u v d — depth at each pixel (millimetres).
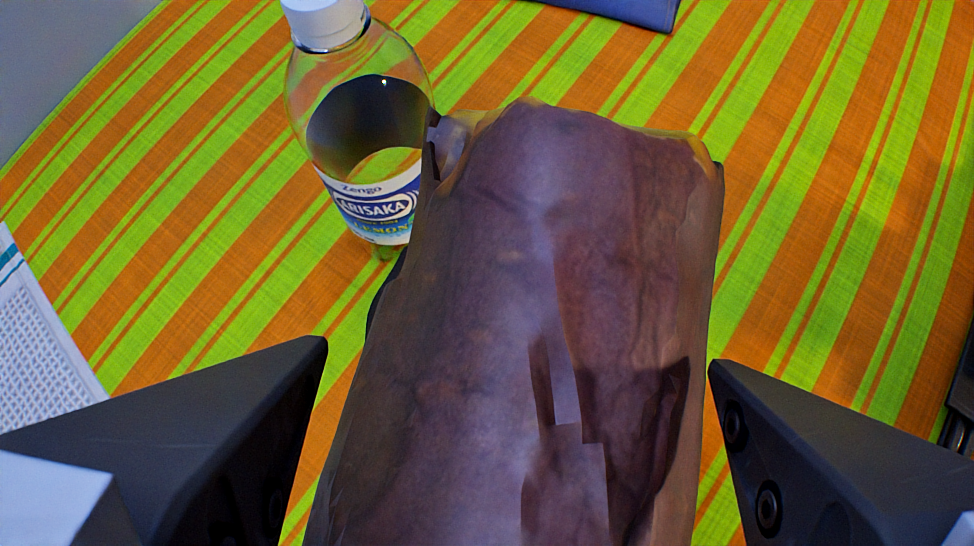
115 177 470
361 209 335
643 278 97
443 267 104
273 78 494
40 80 479
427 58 490
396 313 113
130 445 59
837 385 370
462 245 103
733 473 89
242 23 524
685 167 106
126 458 56
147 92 502
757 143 442
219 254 435
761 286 400
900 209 414
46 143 492
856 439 70
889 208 415
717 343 387
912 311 384
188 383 78
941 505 52
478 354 92
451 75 482
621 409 89
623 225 98
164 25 534
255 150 467
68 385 401
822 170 430
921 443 68
